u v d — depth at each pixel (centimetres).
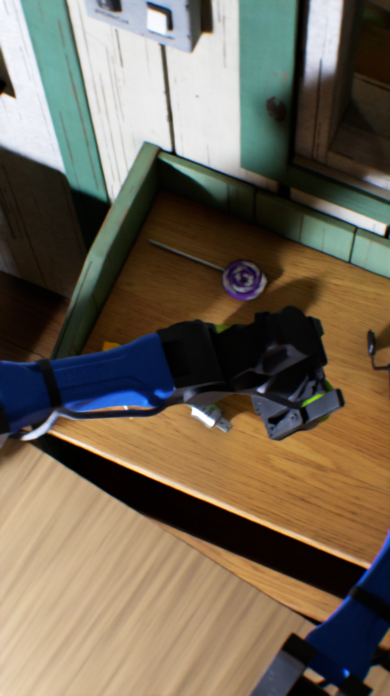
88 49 175.1
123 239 194.0
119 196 191.1
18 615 186.6
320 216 190.0
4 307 282.3
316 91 163.8
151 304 197.5
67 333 190.5
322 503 189.4
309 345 164.6
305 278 197.8
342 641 140.4
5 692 183.9
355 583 216.3
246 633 185.1
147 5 151.4
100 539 189.0
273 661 140.1
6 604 187.0
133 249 199.7
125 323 196.9
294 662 139.1
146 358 159.5
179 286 198.1
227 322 196.5
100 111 190.5
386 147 176.7
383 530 188.1
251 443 191.8
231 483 190.5
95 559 188.3
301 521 188.8
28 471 191.8
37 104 200.9
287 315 163.8
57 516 190.0
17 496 190.9
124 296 197.9
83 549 188.7
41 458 192.2
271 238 199.5
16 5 175.4
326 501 189.4
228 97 171.5
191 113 179.7
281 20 148.9
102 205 220.8
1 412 152.3
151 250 199.6
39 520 189.9
